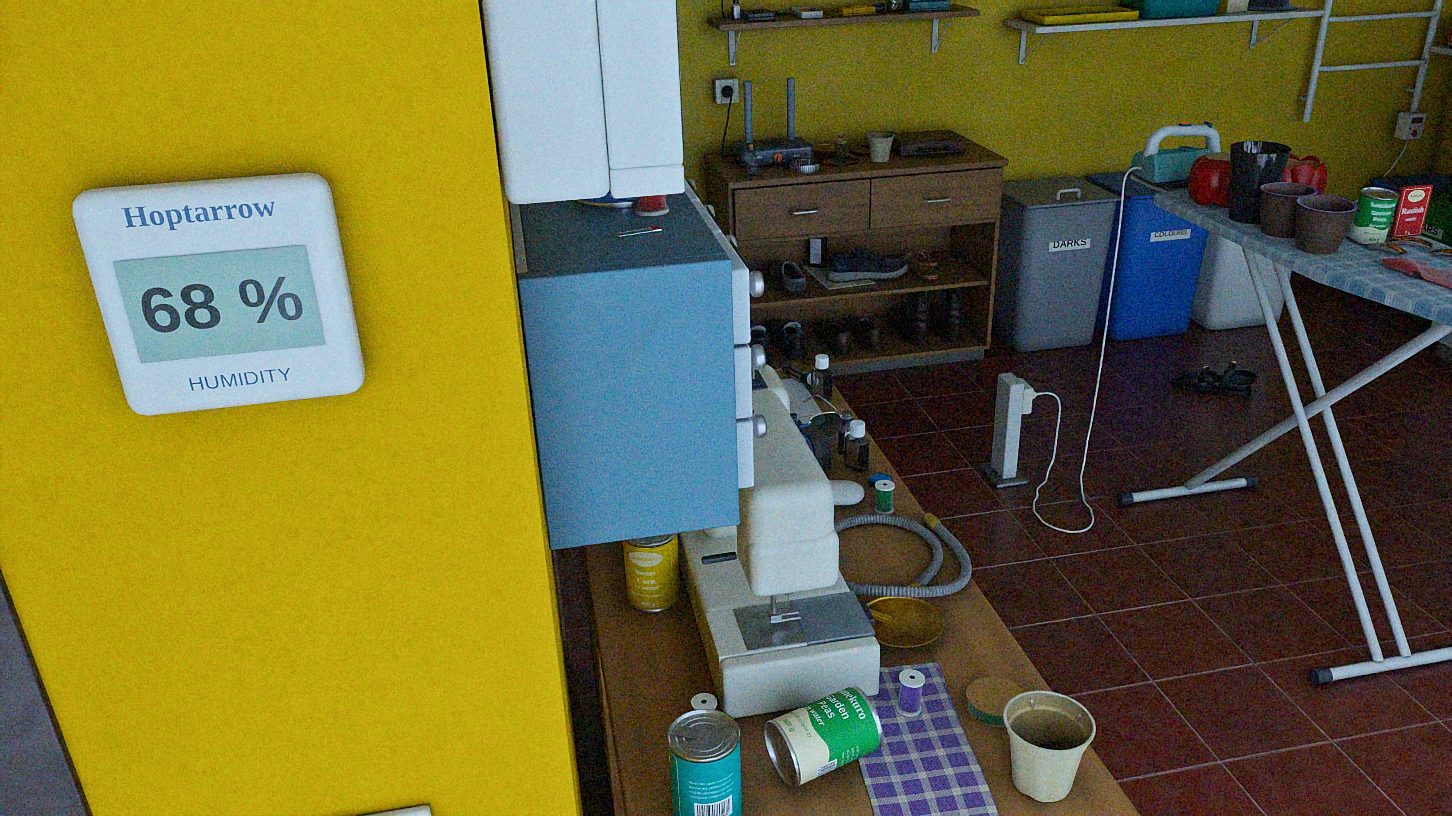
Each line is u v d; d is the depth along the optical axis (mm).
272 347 478
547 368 842
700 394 878
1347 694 2418
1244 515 3088
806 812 1170
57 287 470
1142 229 4032
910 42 3943
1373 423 3564
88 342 482
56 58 435
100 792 578
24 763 558
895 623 1451
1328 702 2397
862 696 1213
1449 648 2502
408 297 503
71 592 529
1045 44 4048
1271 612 2688
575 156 512
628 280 826
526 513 561
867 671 1308
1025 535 3030
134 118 449
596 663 2076
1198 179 2723
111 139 451
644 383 864
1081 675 2500
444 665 589
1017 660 1383
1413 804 2133
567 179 516
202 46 444
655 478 901
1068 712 1195
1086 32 4061
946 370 4041
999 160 3730
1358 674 2454
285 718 583
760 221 3652
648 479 900
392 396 521
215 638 555
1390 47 4339
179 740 575
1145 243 4061
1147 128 4271
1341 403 3700
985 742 1255
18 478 501
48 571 522
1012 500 3199
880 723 1286
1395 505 3112
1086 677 2494
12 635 528
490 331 518
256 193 452
